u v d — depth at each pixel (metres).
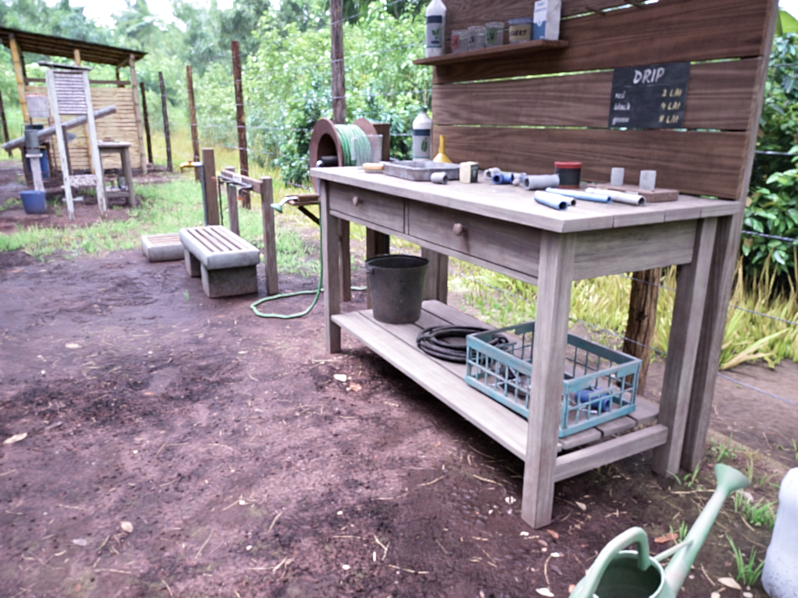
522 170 2.231
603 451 1.613
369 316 2.625
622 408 1.722
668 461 1.749
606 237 1.418
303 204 3.107
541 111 2.103
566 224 1.270
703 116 1.580
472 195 1.652
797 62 2.948
